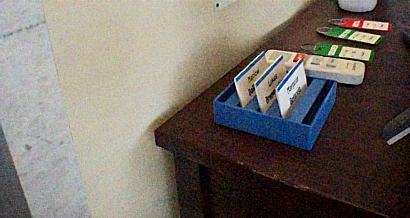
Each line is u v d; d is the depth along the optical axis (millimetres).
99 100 402
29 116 327
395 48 644
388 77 551
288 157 401
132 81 440
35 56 322
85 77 380
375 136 425
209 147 424
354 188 354
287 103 438
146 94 465
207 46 566
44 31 325
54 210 367
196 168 461
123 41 416
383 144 411
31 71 321
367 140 420
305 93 464
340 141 421
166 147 457
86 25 370
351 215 339
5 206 400
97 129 407
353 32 718
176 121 475
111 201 445
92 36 378
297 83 468
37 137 337
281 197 415
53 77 341
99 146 414
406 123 235
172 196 557
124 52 420
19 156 324
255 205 443
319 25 769
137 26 430
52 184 360
